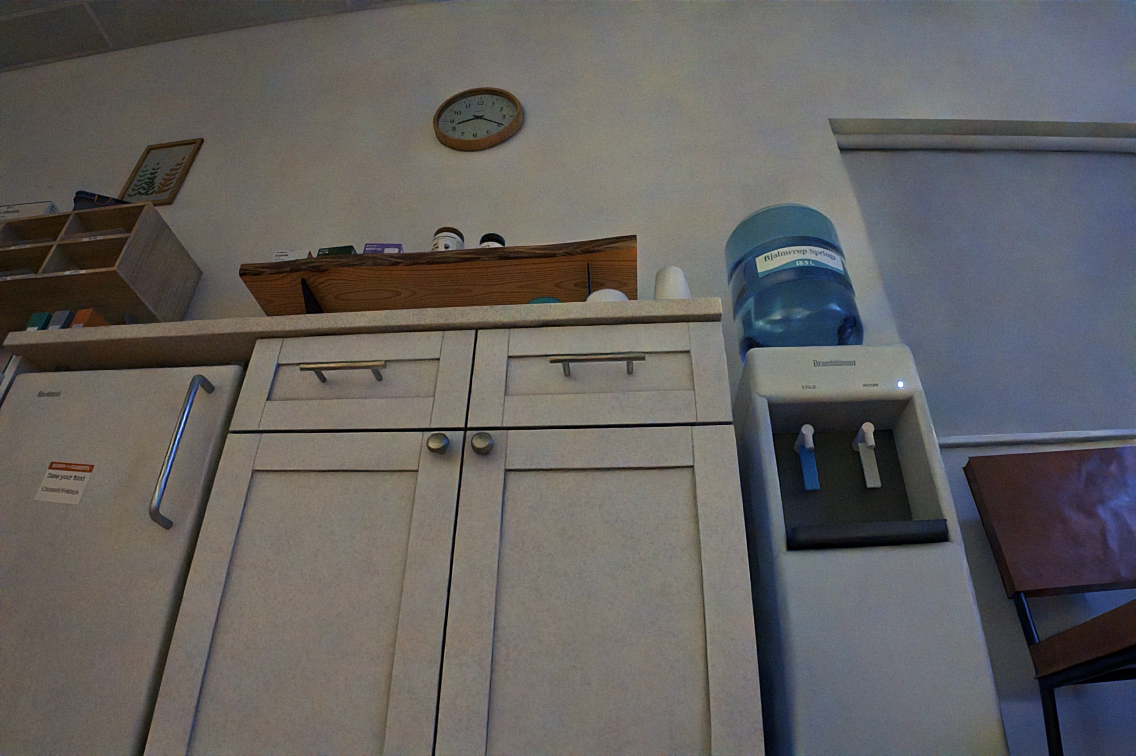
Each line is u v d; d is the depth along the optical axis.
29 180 2.364
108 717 0.751
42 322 1.518
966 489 1.387
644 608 0.775
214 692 0.759
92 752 0.729
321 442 0.928
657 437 0.886
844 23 2.383
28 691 0.774
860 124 2.091
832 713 0.864
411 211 2.007
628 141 2.090
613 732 0.705
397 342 1.010
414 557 0.827
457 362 0.980
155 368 1.048
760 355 1.185
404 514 0.867
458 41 2.514
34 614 0.831
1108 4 2.383
